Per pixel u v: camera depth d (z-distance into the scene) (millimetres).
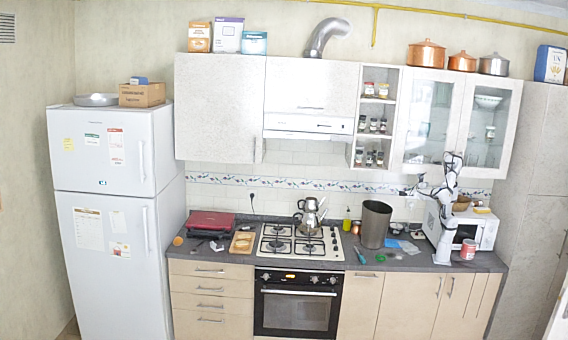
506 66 2364
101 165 2126
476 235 2572
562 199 2374
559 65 2310
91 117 2048
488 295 2490
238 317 2543
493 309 2666
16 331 2042
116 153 2104
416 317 2536
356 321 2544
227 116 2416
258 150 2475
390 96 2544
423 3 2514
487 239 2572
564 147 2273
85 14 2542
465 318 2543
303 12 2546
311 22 2564
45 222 2397
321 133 2443
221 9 2542
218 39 2456
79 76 2668
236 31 2436
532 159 2350
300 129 2449
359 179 2870
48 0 2202
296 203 2928
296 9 2540
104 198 2183
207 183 2890
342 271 2388
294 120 2433
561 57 2296
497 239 2733
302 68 2330
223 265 2430
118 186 2161
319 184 2884
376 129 2617
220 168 2857
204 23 2392
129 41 2601
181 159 2497
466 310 2524
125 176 2143
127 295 2372
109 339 2485
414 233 2832
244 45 2414
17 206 2091
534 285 2564
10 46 1909
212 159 2495
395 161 2487
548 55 2288
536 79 2404
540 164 2307
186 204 2940
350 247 2613
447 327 2564
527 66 2616
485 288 2473
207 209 2949
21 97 2067
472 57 2382
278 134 2436
